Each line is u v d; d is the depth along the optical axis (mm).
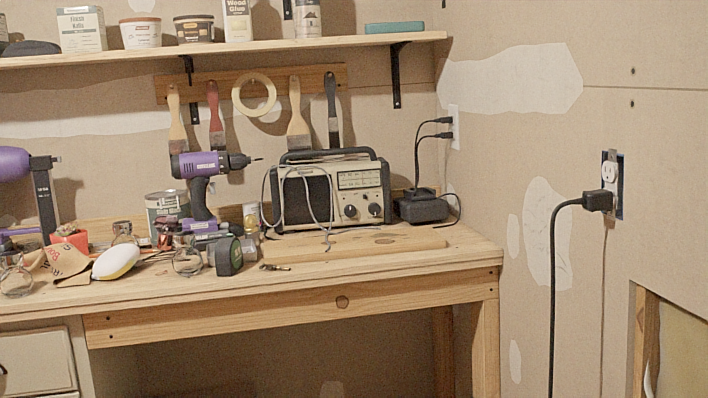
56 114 1579
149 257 1402
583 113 974
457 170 1613
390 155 1748
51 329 1245
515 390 1363
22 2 1517
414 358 1880
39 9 1527
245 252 1447
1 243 1491
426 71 1721
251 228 1499
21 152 1478
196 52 1434
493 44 1299
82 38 1441
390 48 1689
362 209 1596
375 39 1498
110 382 1430
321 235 1546
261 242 1535
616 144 892
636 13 815
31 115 1569
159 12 1576
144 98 1608
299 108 1643
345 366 1847
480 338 1443
